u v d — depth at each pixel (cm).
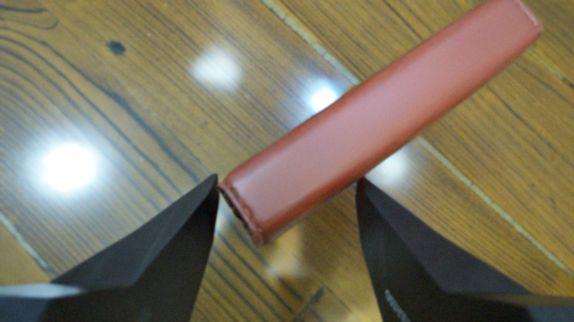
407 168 19.2
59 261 17.1
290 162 9.8
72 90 19.0
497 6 11.4
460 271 7.6
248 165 9.9
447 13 21.4
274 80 19.8
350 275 17.8
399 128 10.2
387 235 9.5
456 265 7.8
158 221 9.5
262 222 9.5
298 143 9.9
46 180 17.9
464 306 6.4
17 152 18.1
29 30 19.6
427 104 10.4
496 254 18.4
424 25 21.2
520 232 18.8
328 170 9.8
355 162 9.9
